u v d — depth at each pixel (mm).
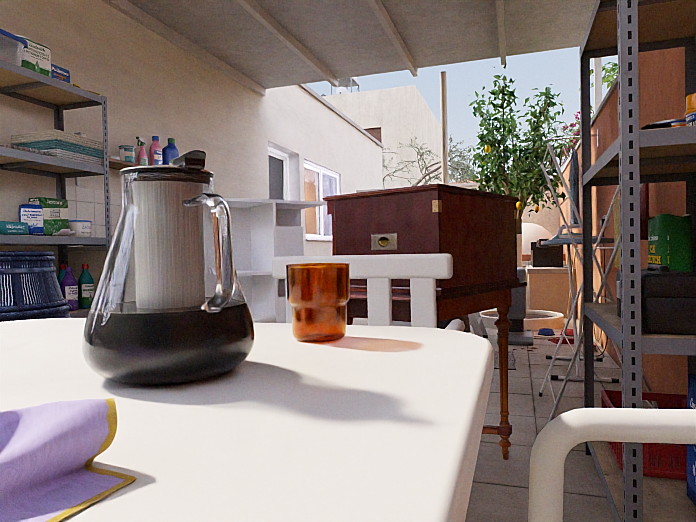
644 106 2716
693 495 1433
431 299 1203
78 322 858
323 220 7783
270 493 231
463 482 254
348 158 8827
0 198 2857
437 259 1190
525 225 7669
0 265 1989
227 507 219
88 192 3437
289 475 249
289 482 242
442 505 219
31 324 845
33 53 2786
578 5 3967
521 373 3388
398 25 4251
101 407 259
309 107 7182
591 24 1733
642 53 2740
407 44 4646
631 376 1264
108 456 278
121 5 3686
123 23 3778
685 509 1409
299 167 6820
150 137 4040
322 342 616
